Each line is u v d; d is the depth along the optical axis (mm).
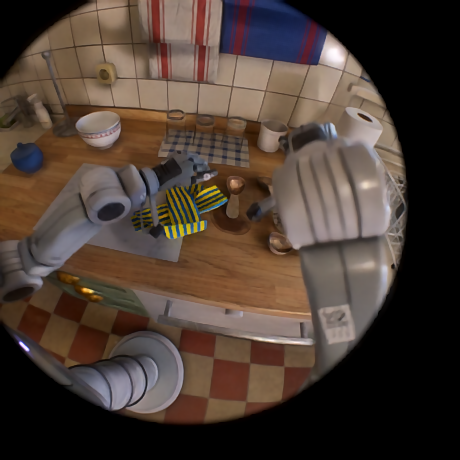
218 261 391
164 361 833
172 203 459
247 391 851
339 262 104
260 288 357
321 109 601
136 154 618
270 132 587
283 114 646
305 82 553
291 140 206
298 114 634
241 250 408
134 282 359
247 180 551
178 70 573
